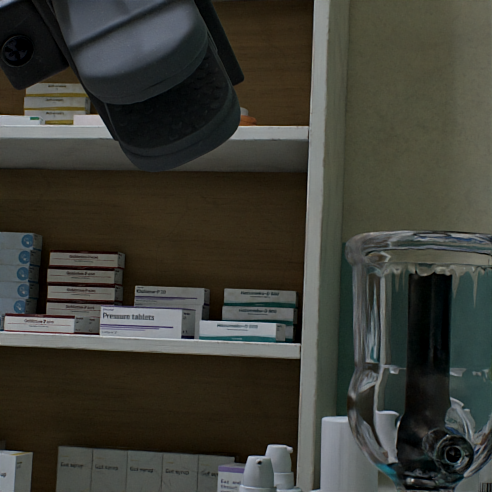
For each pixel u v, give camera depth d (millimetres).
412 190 1677
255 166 1661
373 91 1702
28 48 363
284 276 1694
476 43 1678
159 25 307
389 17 1707
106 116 380
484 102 1668
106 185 1762
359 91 1706
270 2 1737
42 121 1566
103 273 1671
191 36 301
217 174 1729
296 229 1697
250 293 1620
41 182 1783
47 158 1667
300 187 1702
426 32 1694
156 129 324
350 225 1690
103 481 1642
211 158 1604
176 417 1707
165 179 1744
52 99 1728
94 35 312
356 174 1695
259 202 1712
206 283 1716
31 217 1781
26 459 1547
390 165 1686
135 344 1451
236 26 1744
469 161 1664
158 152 320
